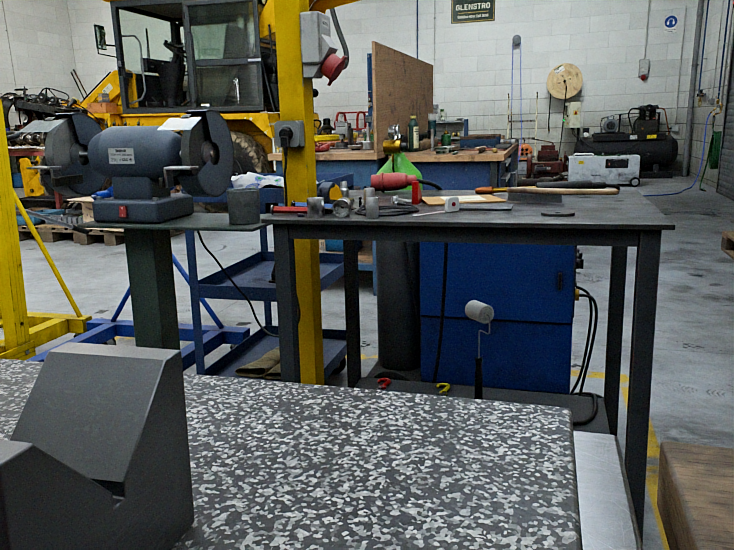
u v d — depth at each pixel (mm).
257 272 2706
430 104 5562
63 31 13508
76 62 13830
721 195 8294
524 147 11395
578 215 1479
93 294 4353
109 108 8050
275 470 210
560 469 206
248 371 2556
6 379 295
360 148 4307
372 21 11972
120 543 153
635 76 10982
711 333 3262
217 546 174
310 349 2107
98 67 13711
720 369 2815
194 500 195
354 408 253
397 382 2217
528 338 2277
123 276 4846
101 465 156
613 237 1386
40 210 6861
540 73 11369
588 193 1612
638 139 10582
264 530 180
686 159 10632
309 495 196
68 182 1771
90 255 5665
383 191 2044
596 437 364
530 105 11518
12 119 12309
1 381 292
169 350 174
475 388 2043
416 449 221
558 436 227
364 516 185
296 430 237
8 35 12201
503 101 11628
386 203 1792
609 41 10981
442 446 222
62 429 164
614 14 10886
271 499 194
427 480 202
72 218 6437
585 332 3321
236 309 3905
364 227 1534
